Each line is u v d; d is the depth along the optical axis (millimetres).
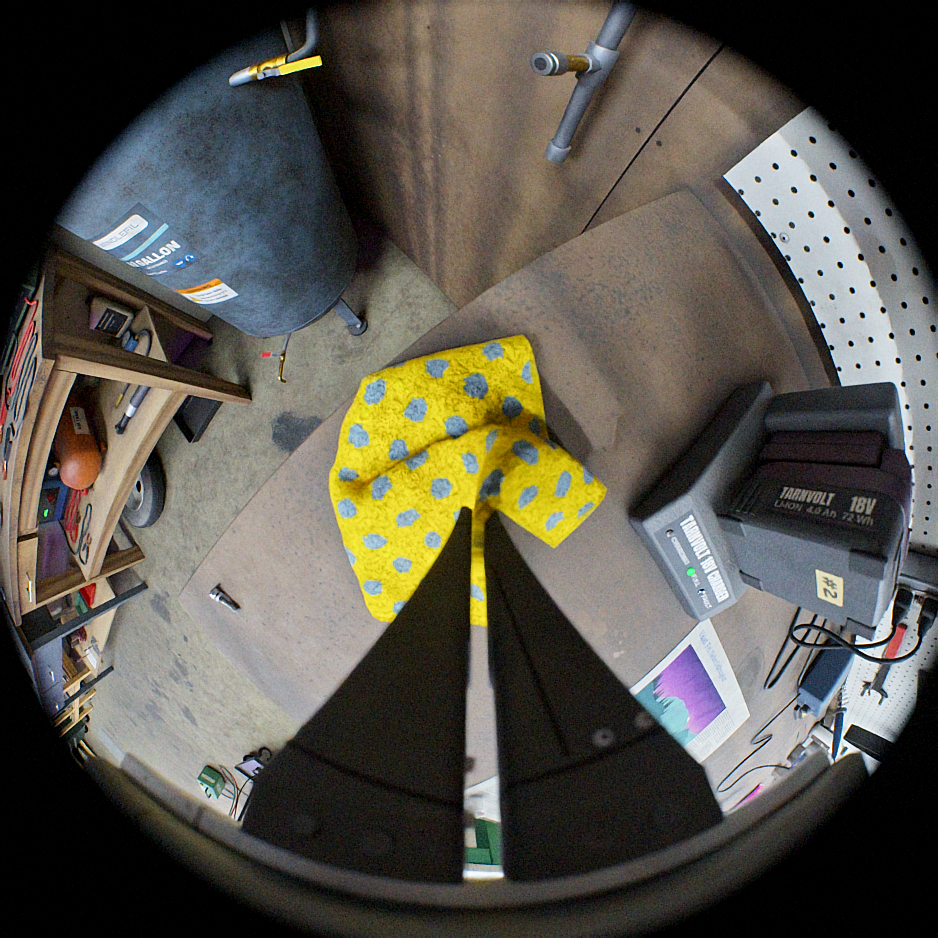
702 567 177
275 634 182
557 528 168
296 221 432
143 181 114
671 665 221
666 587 213
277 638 182
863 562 59
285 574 180
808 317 180
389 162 546
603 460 198
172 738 1030
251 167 245
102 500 568
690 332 200
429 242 808
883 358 104
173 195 176
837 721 189
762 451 160
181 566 1019
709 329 202
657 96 116
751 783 335
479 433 152
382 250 1034
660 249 193
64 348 197
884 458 67
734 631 231
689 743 244
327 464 179
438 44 153
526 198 398
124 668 962
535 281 184
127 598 817
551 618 65
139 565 978
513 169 355
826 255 108
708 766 266
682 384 202
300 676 186
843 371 159
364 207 921
